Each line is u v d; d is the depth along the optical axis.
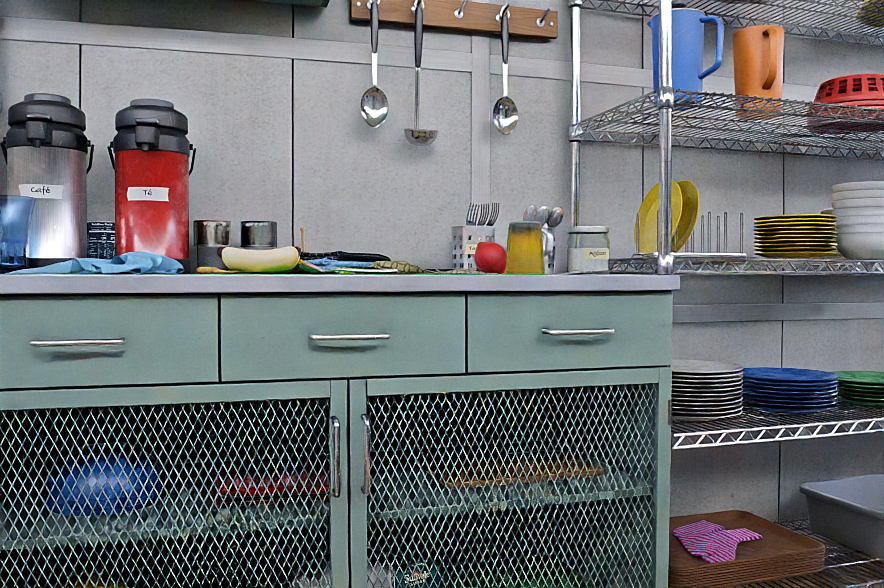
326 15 1.845
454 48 1.939
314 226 1.850
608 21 2.060
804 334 2.272
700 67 1.728
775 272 1.674
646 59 2.096
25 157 1.445
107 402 1.232
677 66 1.714
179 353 1.262
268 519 1.350
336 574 1.347
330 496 1.345
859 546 1.966
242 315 1.290
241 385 1.292
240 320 1.289
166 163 1.521
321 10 1.841
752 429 1.668
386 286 1.340
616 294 1.489
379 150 1.891
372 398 1.880
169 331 1.257
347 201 1.872
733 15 2.173
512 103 1.917
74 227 1.494
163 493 1.472
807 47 2.250
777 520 2.263
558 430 2.000
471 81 1.951
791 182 2.244
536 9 1.964
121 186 1.514
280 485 1.458
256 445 1.803
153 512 1.383
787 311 2.247
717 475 2.197
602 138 2.063
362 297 1.347
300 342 1.319
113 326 1.232
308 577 1.571
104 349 1.229
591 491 1.530
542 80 2.009
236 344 1.288
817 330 2.285
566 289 1.438
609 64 2.064
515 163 1.994
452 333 1.396
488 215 1.791
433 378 1.388
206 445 1.771
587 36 2.043
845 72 2.293
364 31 1.872
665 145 1.595
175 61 1.749
